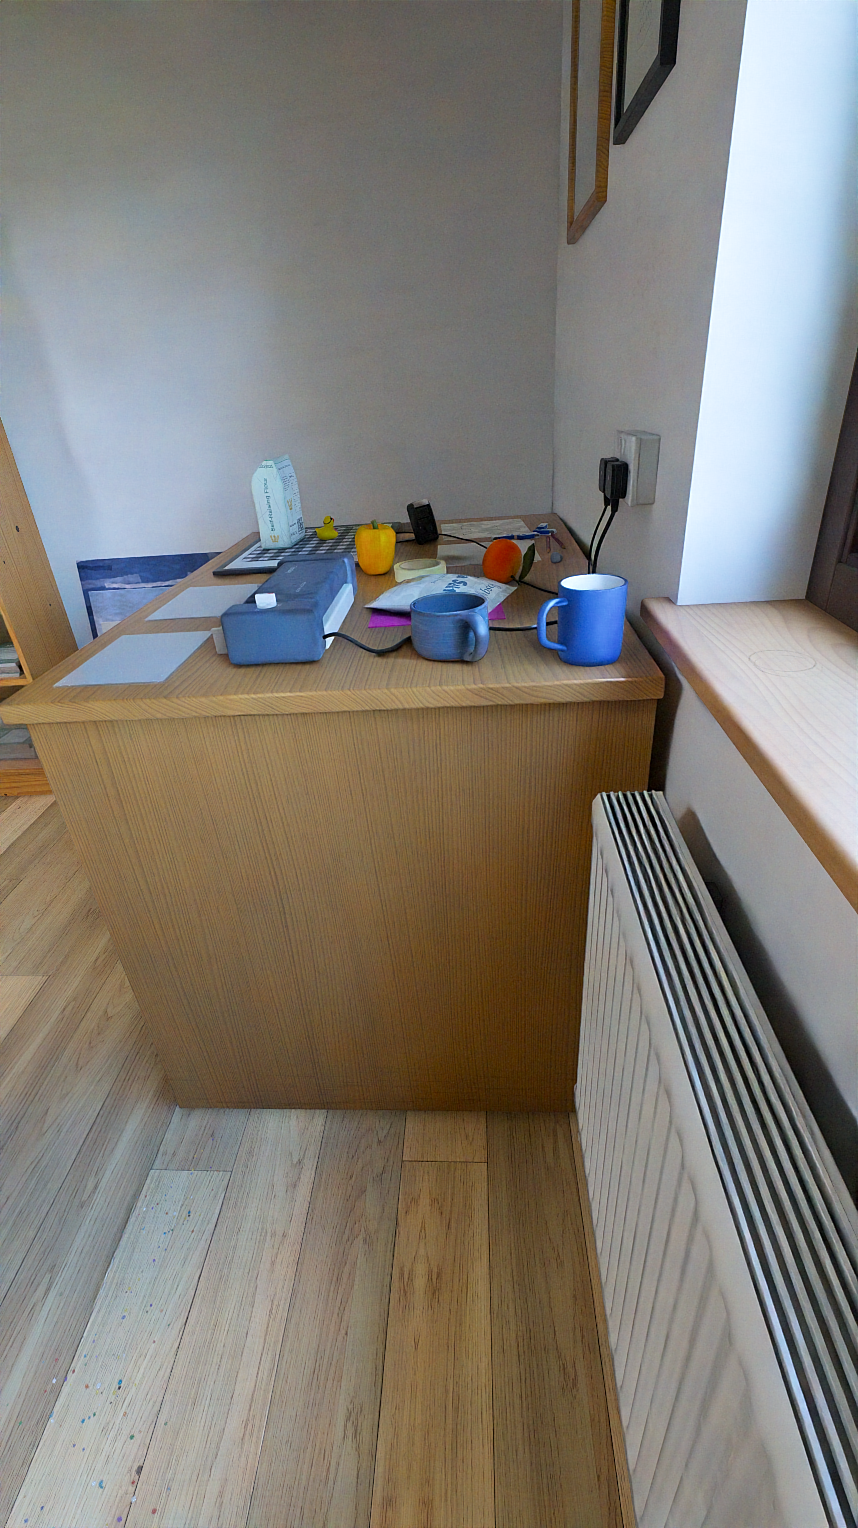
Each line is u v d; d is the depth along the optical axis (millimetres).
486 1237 1084
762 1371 340
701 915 627
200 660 979
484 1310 999
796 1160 421
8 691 2562
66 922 1831
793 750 505
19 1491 866
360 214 1815
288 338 1966
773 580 813
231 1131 1273
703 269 705
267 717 883
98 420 2104
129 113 1741
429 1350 962
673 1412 518
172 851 1004
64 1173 1224
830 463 747
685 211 757
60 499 2229
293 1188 1173
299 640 906
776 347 697
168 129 1752
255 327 1958
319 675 893
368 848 980
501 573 1197
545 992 1105
